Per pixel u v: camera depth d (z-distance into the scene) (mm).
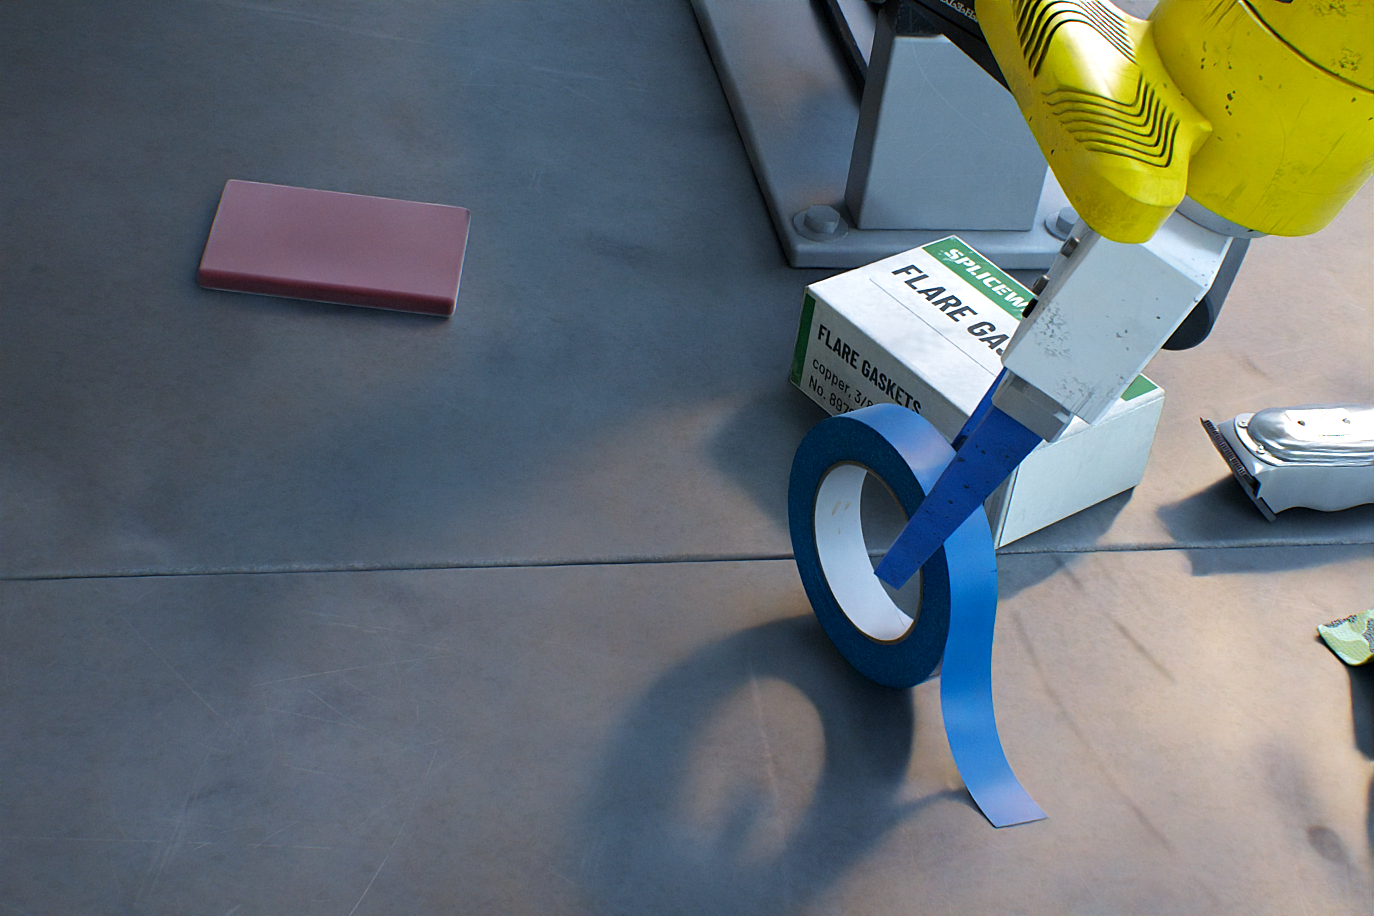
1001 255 1096
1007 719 876
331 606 872
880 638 868
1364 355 1090
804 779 838
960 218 1095
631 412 983
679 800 823
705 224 1097
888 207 1084
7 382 943
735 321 1042
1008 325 986
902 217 1088
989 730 853
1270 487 974
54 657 833
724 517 941
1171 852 836
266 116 1115
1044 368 732
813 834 819
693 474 958
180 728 816
